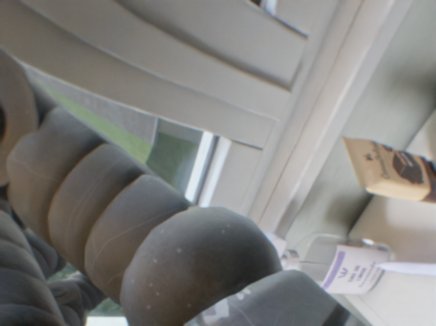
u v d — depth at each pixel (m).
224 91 0.431
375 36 0.415
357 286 0.588
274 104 0.463
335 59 0.455
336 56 0.453
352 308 0.875
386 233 0.599
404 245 0.573
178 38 0.394
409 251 0.566
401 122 0.552
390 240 0.592
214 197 0.533
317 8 0.428
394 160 0.473
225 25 0.402
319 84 0.472
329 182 0.578
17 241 0.054
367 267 0.569
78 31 0.359
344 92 0.440
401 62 0.493
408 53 0.490
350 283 0.575
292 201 0.519
